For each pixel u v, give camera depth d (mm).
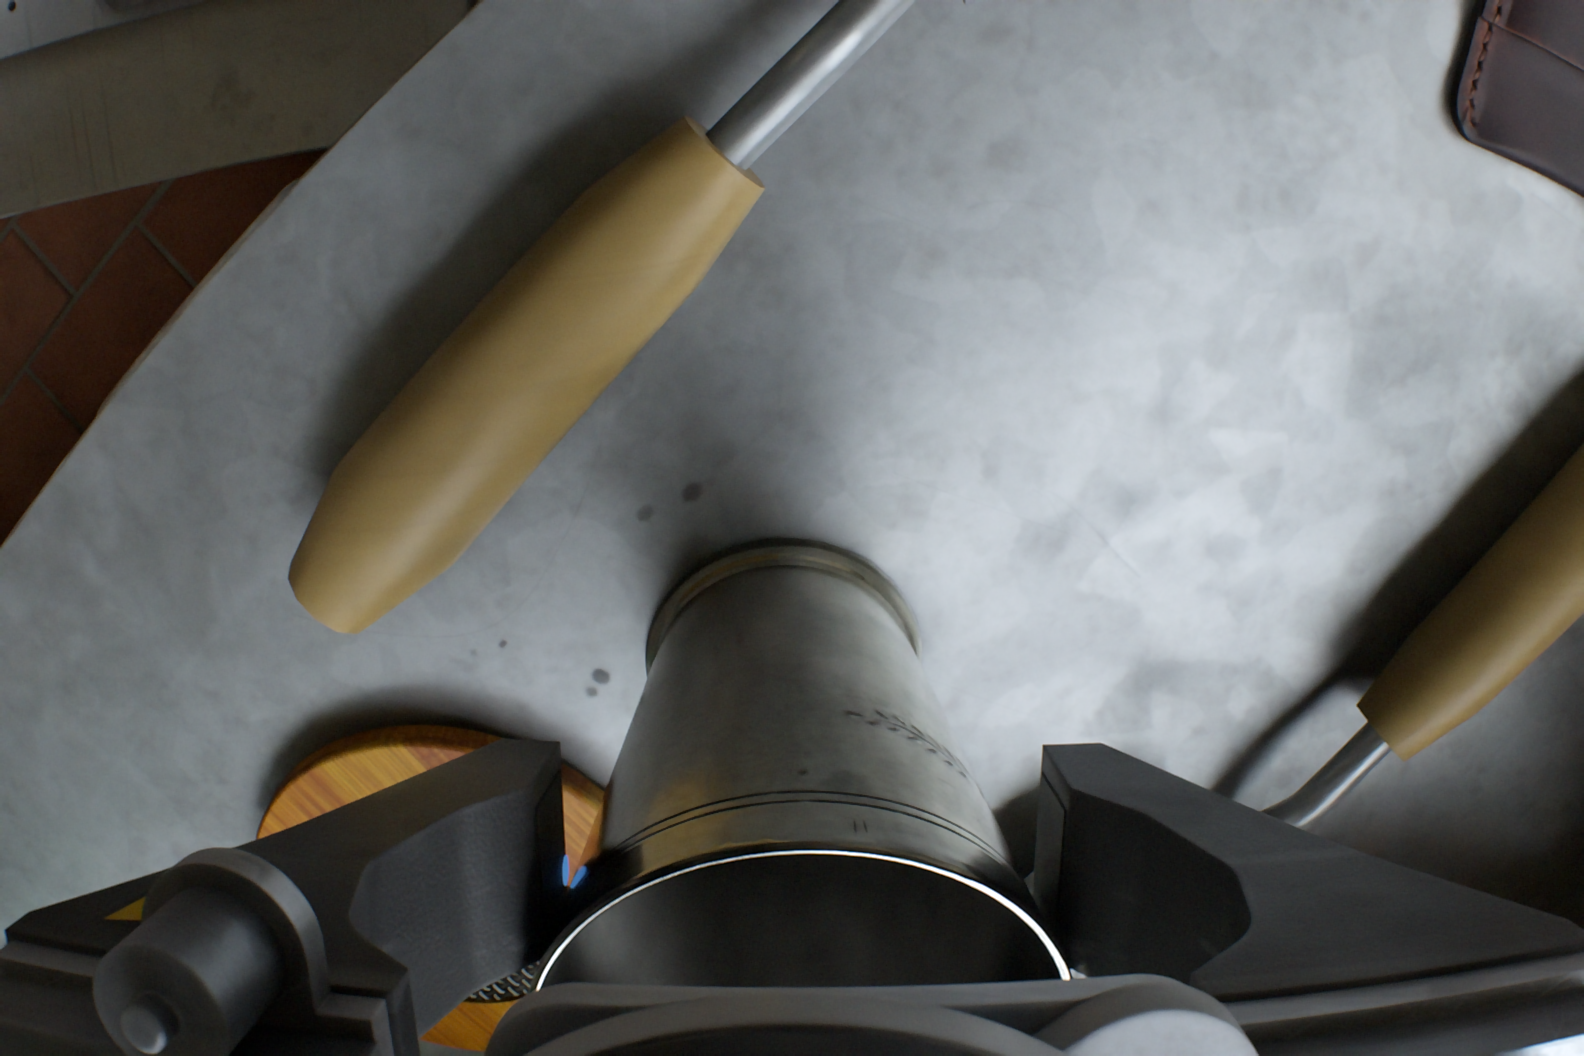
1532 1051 81
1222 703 259
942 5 197
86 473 227
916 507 237
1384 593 249
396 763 247
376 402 224
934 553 241
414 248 212
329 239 210
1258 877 118
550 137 205
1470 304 222
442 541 210
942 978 192
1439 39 199
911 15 198
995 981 179
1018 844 273
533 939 152
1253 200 213
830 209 212
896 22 198
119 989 76
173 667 247
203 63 488
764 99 185
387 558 208
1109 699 257
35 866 272
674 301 197
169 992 76
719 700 181
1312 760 267
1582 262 218
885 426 230
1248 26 199
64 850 269
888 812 150
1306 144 208
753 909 219
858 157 208
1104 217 214
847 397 227
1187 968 129
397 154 204
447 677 249
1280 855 123
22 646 244
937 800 159
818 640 199
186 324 215
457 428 198
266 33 485
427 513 204
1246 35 200
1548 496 228
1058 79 203
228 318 215
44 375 1023
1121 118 206
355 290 215
